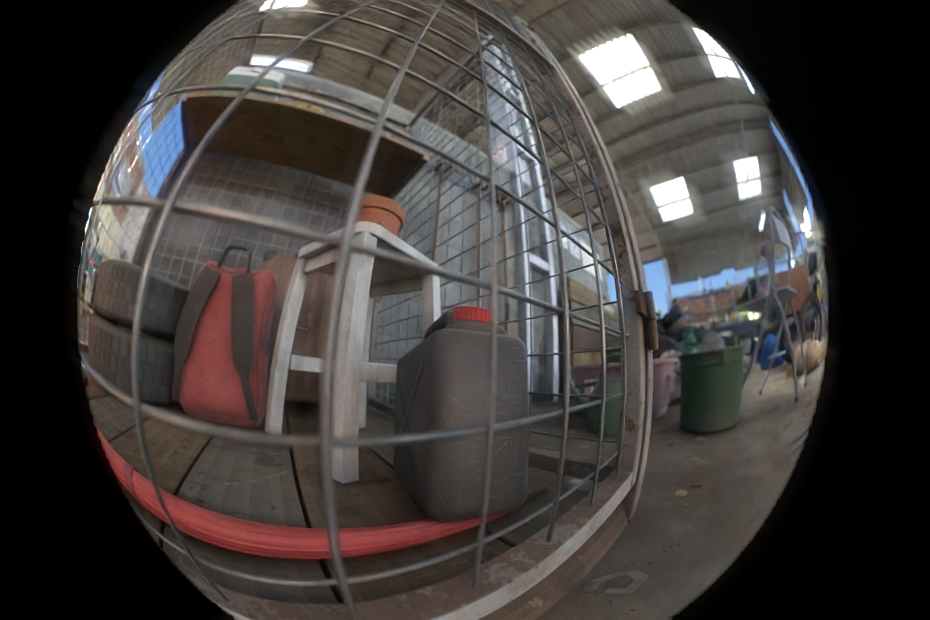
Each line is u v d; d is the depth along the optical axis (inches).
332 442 2.95
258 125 26.78
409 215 58.11
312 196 44.33
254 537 4.10
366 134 34.09
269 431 17.57
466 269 66.17
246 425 16.81
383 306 50.96
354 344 15.35
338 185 48.07
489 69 115.91
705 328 124.26
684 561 3.05
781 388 15.86
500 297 72.32
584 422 40.21
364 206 22.57
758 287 50.93
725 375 17.89
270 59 69.10
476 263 68.74
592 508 6.79
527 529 8.68
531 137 103.02
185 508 2.81
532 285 83.07
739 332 105.31
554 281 86.65
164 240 23.91
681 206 357.91
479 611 2.94
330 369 3.03
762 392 22.32
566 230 108.65
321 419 2.86
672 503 8.77
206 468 7.86
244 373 16.52
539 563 4.30
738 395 16.35
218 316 16.63
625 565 5.29
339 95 49.56
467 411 9.55
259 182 37.30
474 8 11.14
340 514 8.99
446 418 9.30
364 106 51.22
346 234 3.41
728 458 9.96
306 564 4.70
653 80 145.70
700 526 4.82
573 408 6.71
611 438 27.65
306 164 39.05
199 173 28.21
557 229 7.42
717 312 356.49
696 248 416.30
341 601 3.95
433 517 8.07
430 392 9.95
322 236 3.30
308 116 28.27
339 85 49.65
